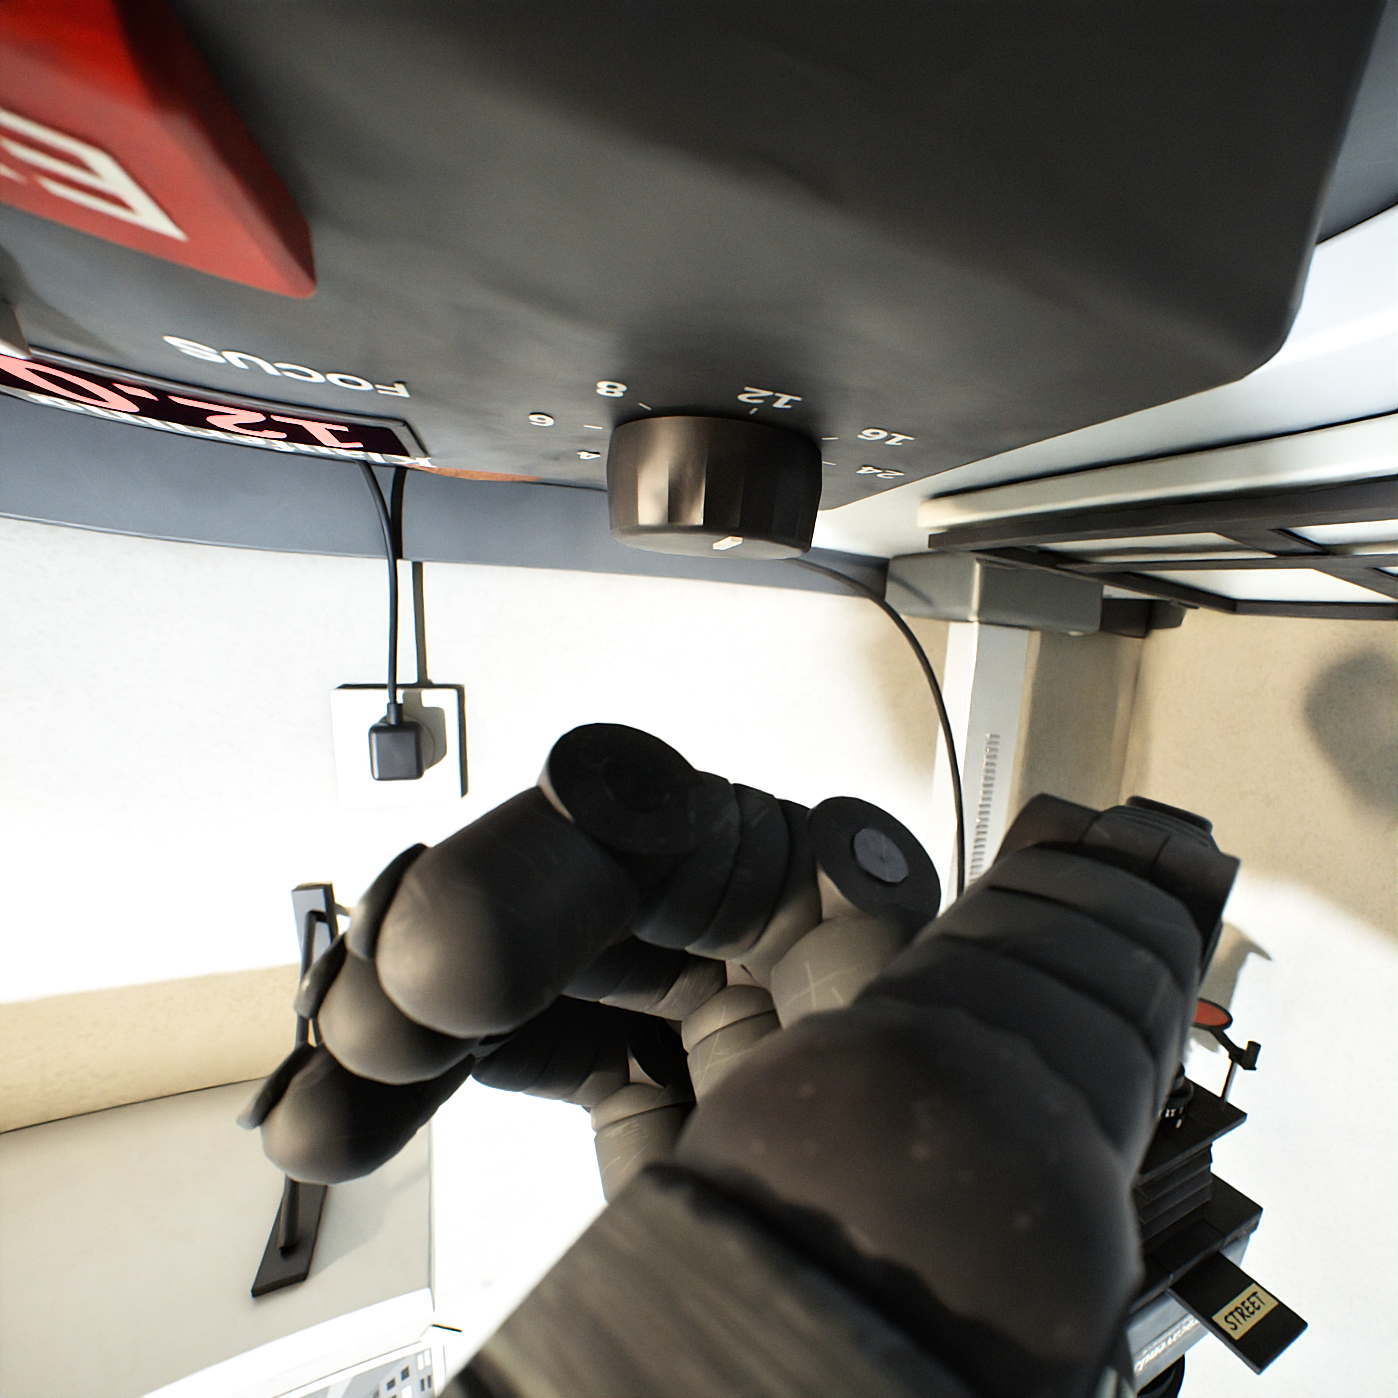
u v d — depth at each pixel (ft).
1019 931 0.166
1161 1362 1.435
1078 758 2.684
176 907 1.362
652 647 1.766
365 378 0.302
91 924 1.299
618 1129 0.322
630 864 0.215
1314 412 0.557
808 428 0.366
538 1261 2.047
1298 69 0.197
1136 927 0.171
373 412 0.352
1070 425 0.319
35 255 0.229
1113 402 0.283
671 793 0.236
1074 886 0.184
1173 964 0.166
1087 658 2.572
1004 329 0.227
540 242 0.189
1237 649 2.365
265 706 1.358
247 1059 1.501
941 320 0.225
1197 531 0.723
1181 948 0.171
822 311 0.226
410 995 0.169
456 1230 1.880
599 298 0.222
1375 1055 2.022
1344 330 0.439
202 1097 1.436
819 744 2.089
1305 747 2.179
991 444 0.366
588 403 0.335
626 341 0.258
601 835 0.207
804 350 0.260
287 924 1.481
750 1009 0.302
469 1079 1.797
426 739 1.518
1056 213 0.180
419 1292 1.059
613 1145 0.320
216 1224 1.138
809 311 0.226
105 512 1.132
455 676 1.544
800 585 1.869
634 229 0.181
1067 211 0.181
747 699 1.936
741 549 0.420
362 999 0.203
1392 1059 1.980
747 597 1.858
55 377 0.327
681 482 0.353
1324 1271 2.171
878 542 1.636
